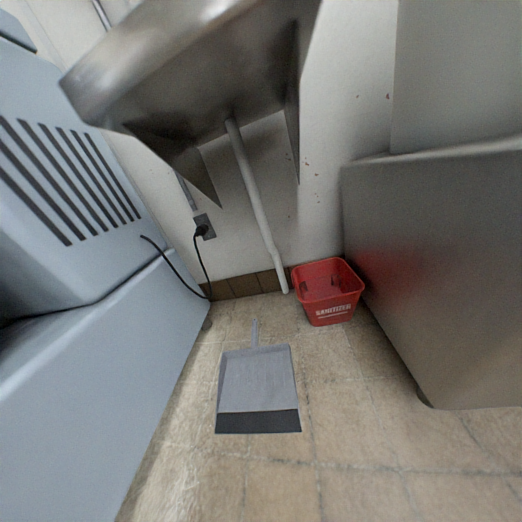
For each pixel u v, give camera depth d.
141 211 0.472
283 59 0.205
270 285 0.765
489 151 0.116
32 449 0.179
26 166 0.240
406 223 0.234
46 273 0.263
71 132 0.313
